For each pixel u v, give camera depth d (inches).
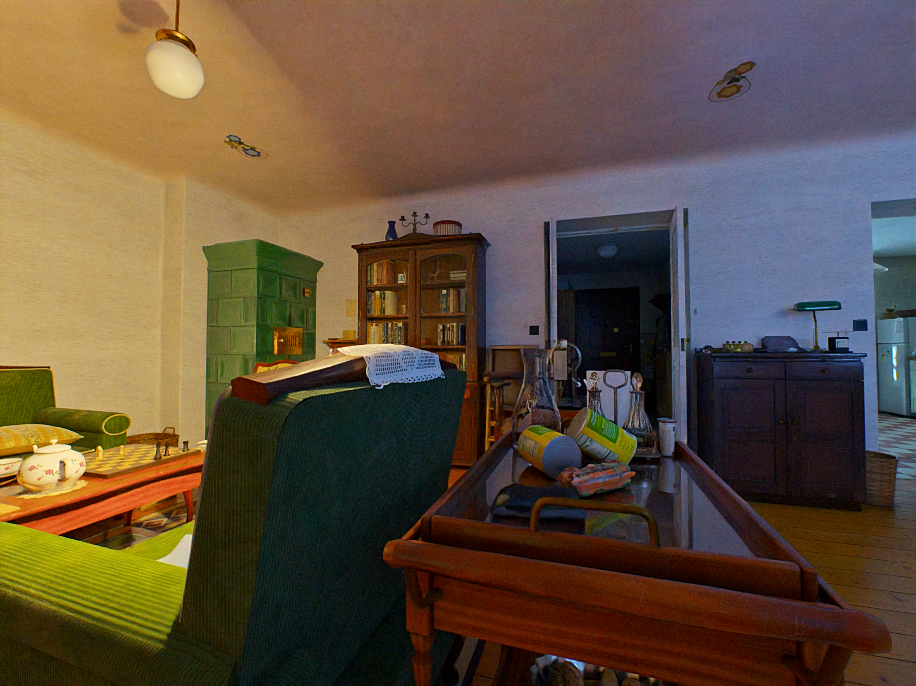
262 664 19.55
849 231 104.73
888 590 60.21
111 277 113.58
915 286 231.89
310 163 119.79
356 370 25.27
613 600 11.72
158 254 126.46
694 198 116.68
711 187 115.34
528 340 130.86
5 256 92.09
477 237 123.32
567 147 110.41
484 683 44.05
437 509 19.19
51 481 46.11
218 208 136.83
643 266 267.67
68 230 103.89
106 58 75.48
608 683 30.24
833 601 13.30
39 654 22.25
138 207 120.70
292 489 19.35
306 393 19.79
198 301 129.46
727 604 10.94
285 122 97.97
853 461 89.76
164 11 65.10
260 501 17.93
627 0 63.49
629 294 281.87
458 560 13.44
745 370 96.84
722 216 114.27
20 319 94.62
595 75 81.26
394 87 85.10
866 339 102.94
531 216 131.73
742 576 14.23
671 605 11.26
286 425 18.11
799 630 10.33
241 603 18.13
